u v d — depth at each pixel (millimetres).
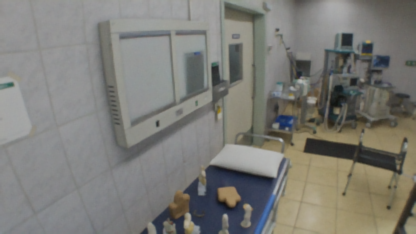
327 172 2856
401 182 2428
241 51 2875
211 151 2042
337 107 4015
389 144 3396
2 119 596
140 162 1237
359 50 3892
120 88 945
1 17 562
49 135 748
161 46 1161
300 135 4027
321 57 5441
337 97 3794
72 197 854
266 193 1415
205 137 1902
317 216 2119
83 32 819
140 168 1239
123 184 1130
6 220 628
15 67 613
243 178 1591
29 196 687
